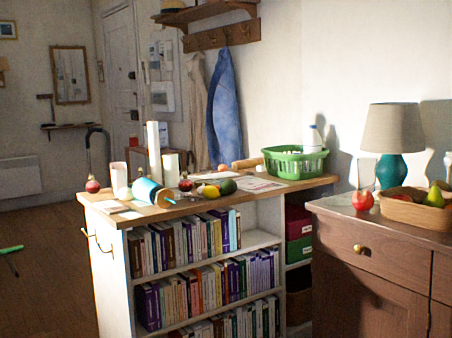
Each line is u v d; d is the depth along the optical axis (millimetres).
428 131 1708
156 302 1719
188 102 3372
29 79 4828
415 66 1716
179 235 1731
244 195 1834
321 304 1686
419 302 1308
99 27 4934
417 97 1728
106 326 1979
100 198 1880
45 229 4191
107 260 1801
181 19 2990
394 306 1398
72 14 4972
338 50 2035
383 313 1433
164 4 2926
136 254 1641
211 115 2845
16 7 4657
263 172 2274
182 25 3188
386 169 1634
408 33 1721
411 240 1278
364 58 1916
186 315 1806
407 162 1808
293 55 2298
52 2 4840
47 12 4828
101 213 1681
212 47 2927
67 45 4991
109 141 3930
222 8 2613
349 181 2092
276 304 2079
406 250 1321
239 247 1905
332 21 2040
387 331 1430
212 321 1893
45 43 4863
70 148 5178
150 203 1715
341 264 1564
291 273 2492
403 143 1549
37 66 4853
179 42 3357
